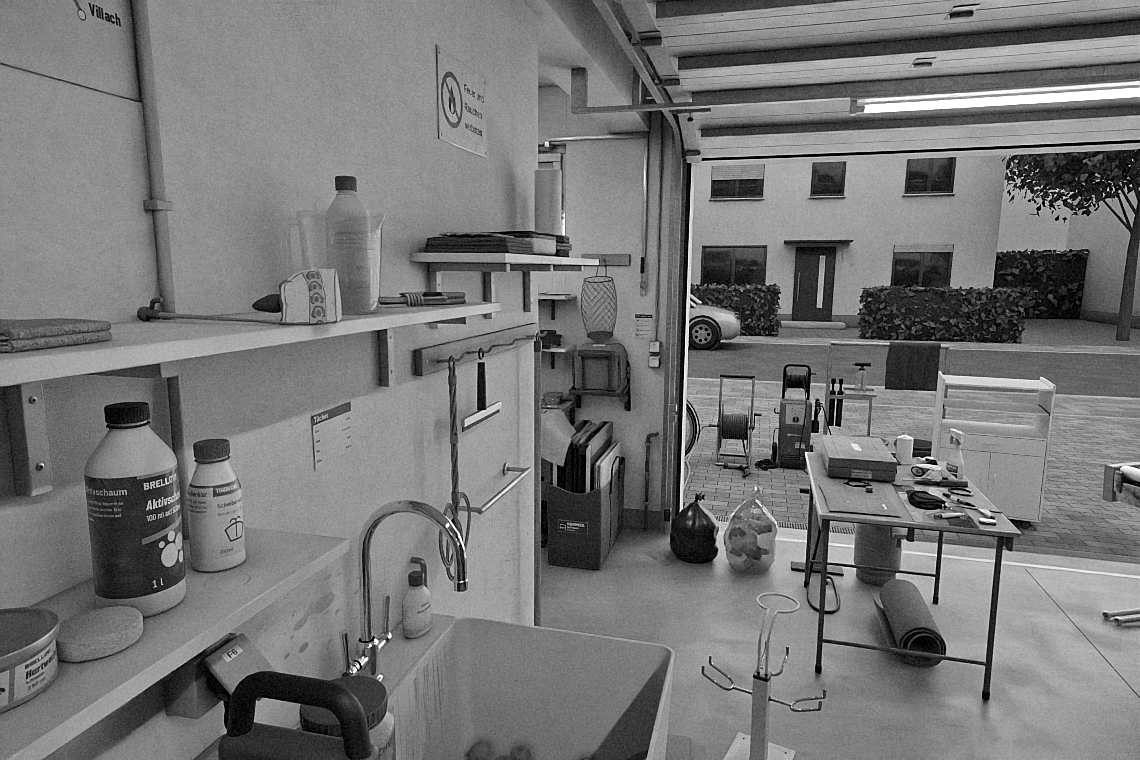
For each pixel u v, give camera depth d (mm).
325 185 1248
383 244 1444
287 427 1178
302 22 1172
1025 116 3396
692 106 2807
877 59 2763
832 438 3602
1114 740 2596
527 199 2297
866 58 2588
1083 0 2191
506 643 1583
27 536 774
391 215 1470
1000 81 2960
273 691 729
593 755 1554
